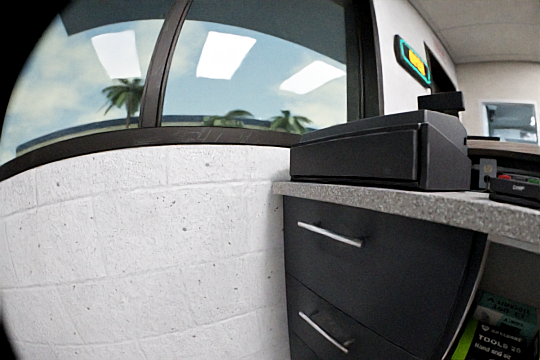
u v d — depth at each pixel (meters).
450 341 0.229
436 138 0.237
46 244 0.160
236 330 0.551
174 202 0.395
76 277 0.230
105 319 0.283
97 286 0.274
